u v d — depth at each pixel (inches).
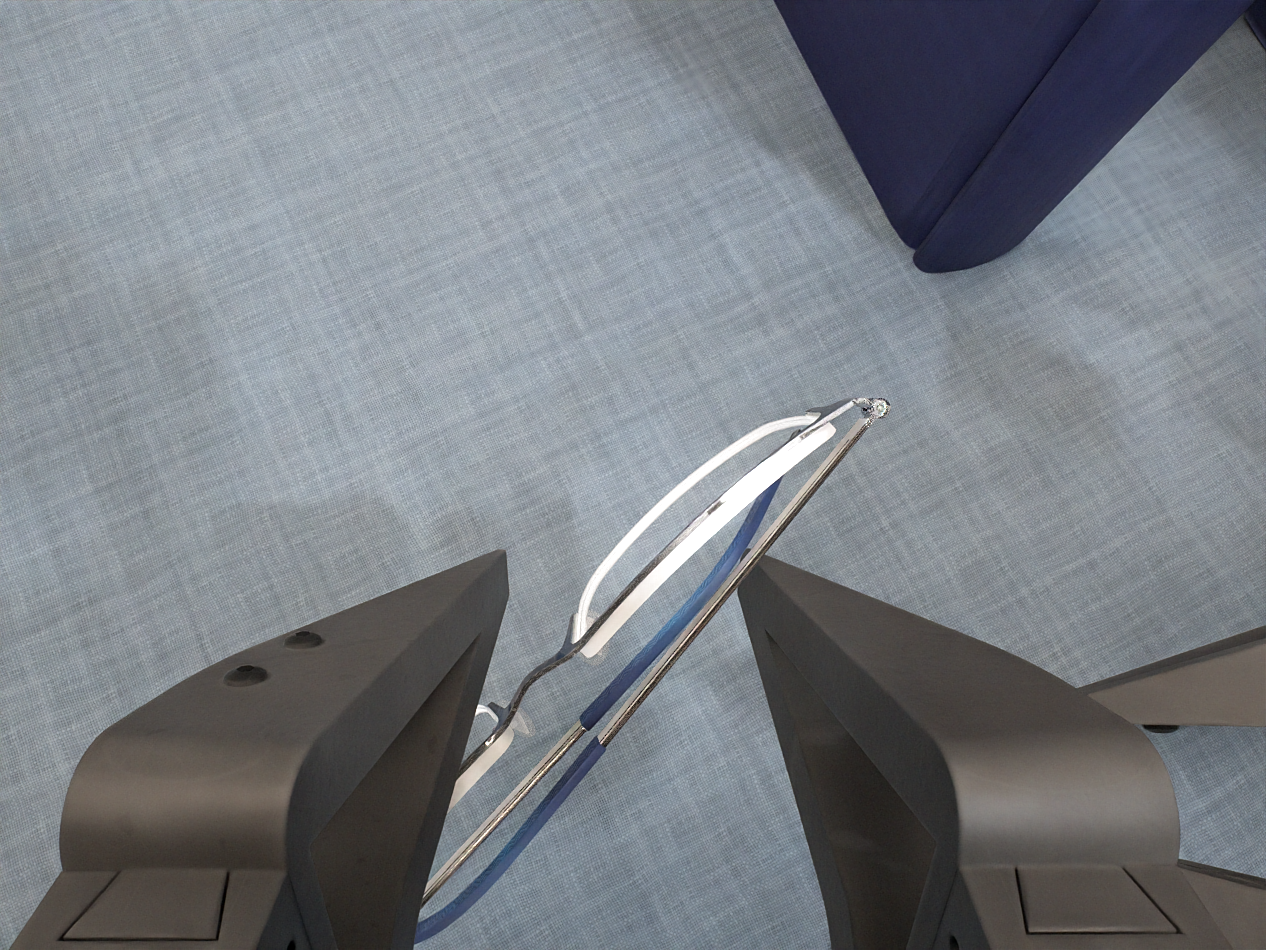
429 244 9.01
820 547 8.37
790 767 4.68
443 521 8.27
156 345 8.60
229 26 9.59
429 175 9.22
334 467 8.36
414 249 8.99
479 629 5.02
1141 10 5.55
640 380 8.73
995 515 8.53
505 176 9.26
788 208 9.31
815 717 4.60
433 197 9.16
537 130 9.42
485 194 9.19
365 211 9.08
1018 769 2.75
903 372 8.88
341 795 3.09
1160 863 2.73
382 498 8.30
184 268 8.82
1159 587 8.41
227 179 9.10
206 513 8.19
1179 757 8.01
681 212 9.24
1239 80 9.99
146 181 9.06
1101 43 5.87
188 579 8.03
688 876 7.56
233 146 9.21
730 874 7.58
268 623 7.96
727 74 9.71
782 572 5.00
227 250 8.90
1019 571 8.39
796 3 9.46
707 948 7.42
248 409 8.47
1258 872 7.78
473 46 9.66
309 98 9.40
